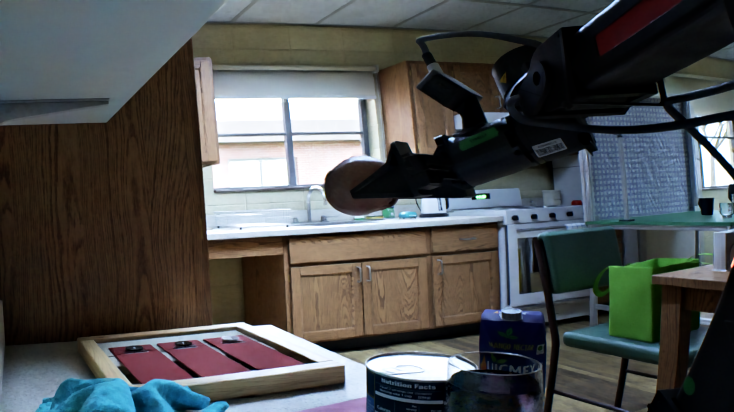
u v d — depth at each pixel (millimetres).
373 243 3001
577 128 346
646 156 3009
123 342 899
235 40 3586
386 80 3613
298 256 2943
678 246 3146
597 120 2937
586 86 323
